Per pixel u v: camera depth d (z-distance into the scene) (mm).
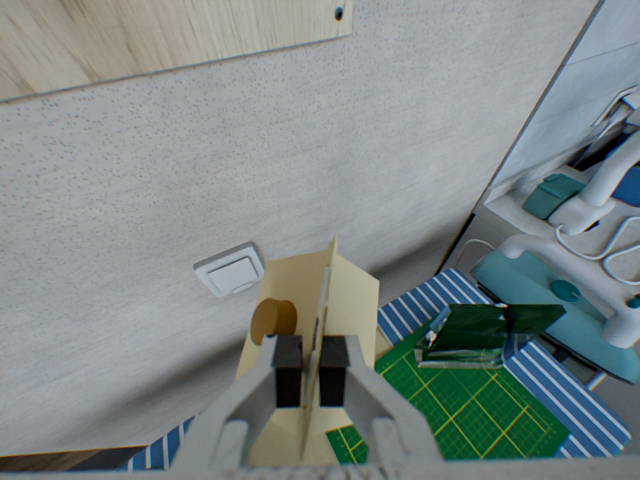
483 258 485
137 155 194
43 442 413
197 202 247
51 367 305
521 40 310
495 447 325
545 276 435
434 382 378
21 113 150
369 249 508
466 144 413
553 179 542
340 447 334
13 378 288
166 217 242
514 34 298
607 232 529
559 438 327
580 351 405
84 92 157
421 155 374
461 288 483
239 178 252
